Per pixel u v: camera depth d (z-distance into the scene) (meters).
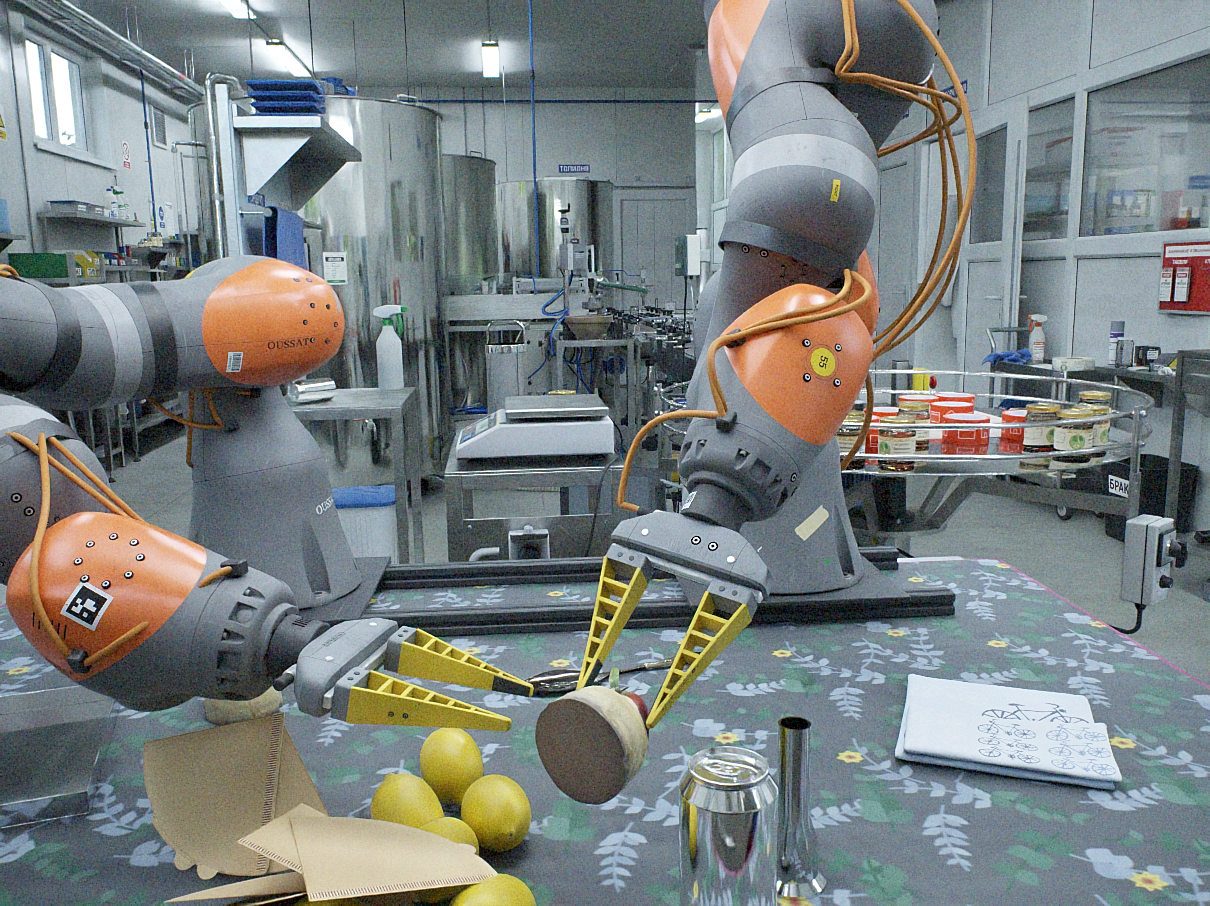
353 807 0.868
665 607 1.295
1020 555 4.299
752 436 0.802
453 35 8.371
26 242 6.477
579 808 0.860
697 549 0.788
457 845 0.713
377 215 4.903
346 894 0.629
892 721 1.017
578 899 0.735
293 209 3.278
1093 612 3.570
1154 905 0.717
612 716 0.702
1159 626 3.419
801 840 0.731
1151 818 0.830
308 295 1.235
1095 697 1.066
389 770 0.933
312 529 1.306
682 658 0.755
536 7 7.549
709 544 0.788
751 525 1.325
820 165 0.883
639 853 0.792
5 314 0.974
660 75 10.181
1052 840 0.800
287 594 0.789
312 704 0.706
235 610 0.750
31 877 0.773
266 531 1.270
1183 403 3.729
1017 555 4.299
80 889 0.757
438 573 1.480
